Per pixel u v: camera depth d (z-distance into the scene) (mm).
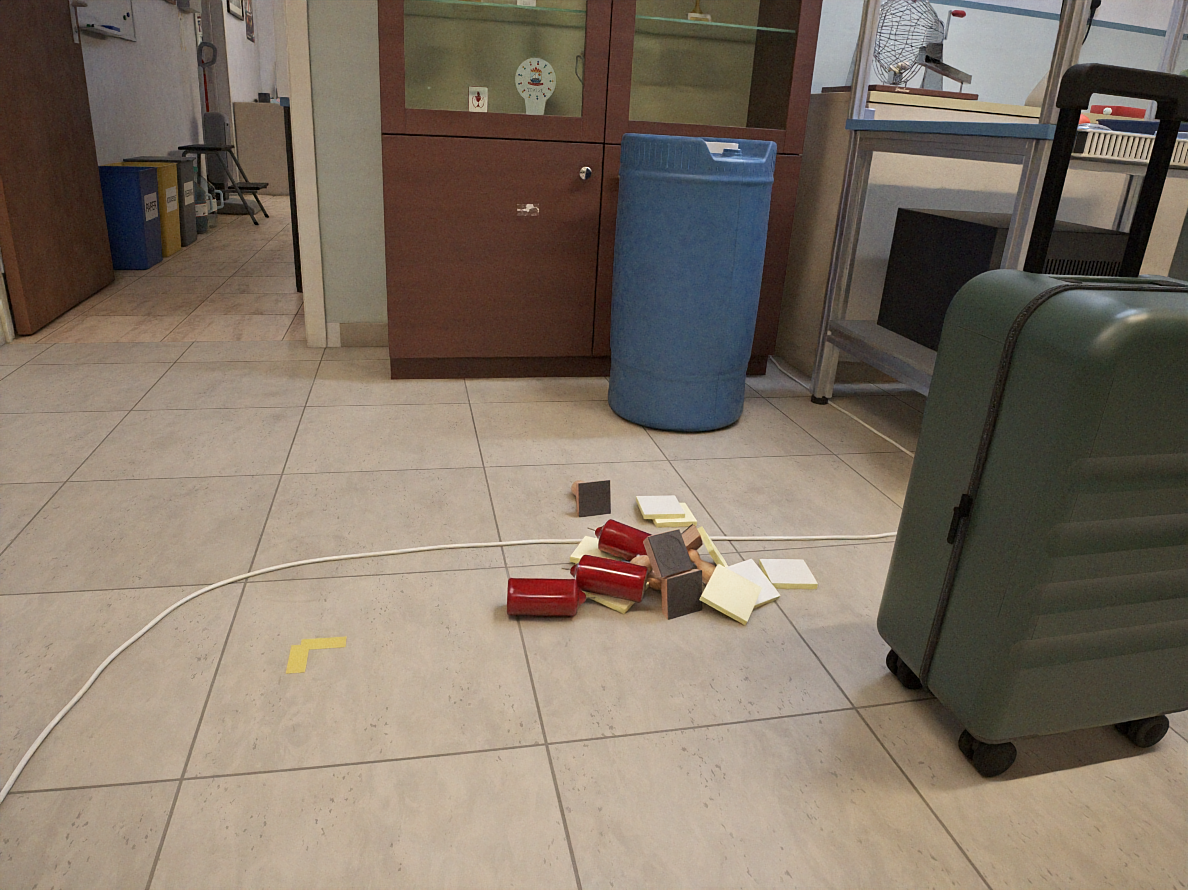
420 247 1988
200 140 5332
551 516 1448
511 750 902
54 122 2566
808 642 1126
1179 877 769
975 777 893
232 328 2557
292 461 1612
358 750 888
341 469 1589
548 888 737
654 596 1218
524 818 813
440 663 1041
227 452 1637
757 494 1582
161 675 983
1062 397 718
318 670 1013
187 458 1598
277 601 1150
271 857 750
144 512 1376
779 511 1515
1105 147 1289
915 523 941
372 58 2137
